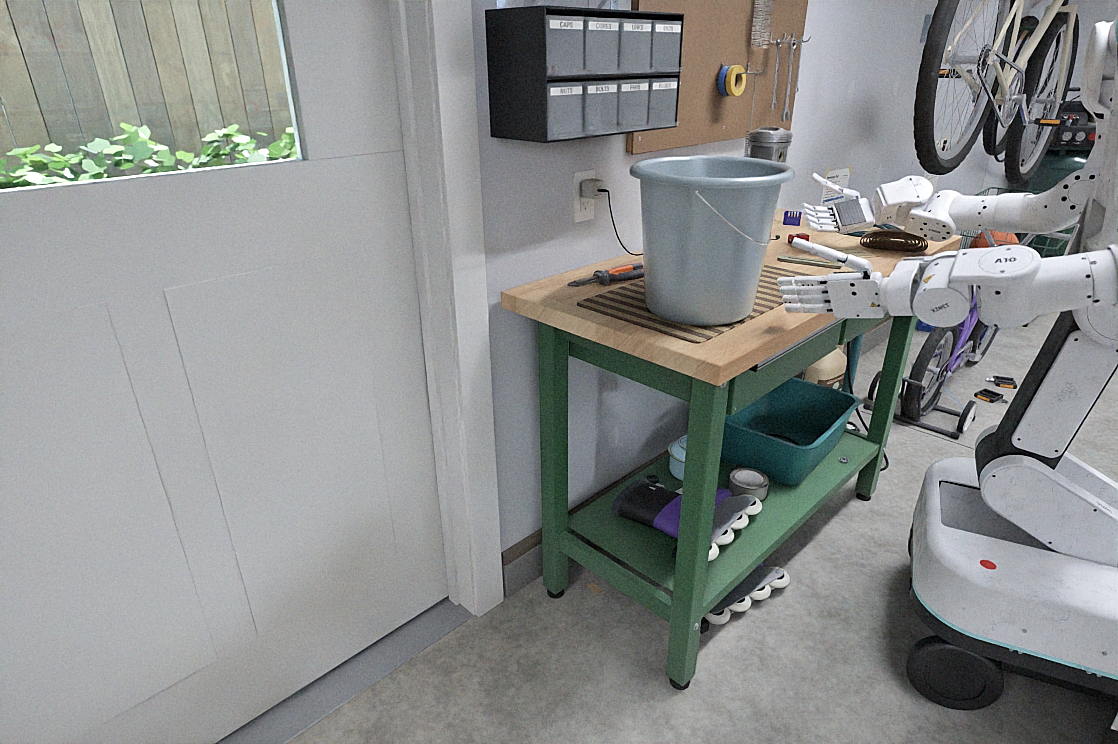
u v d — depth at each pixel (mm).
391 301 1389
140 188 1013
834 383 2652
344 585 1528
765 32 1842
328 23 1133
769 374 1336
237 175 1105
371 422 1442
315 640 1522
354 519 1490
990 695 1430
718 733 1443
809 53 2075
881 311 1107
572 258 1598
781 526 1727
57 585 1098
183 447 1178
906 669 1501
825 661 1612
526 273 1506
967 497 1630
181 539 1227
